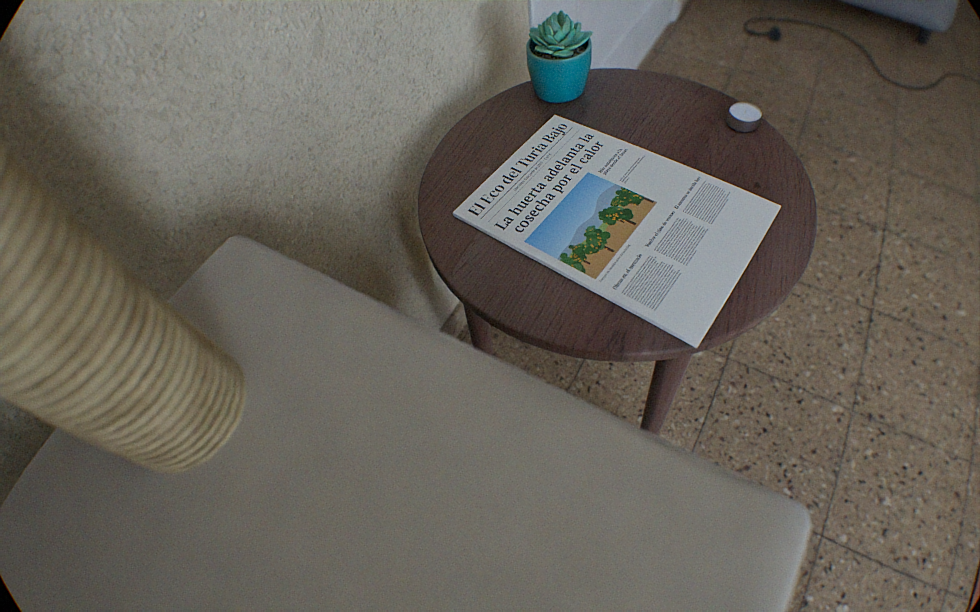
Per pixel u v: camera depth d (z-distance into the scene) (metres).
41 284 0.154
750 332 0.961
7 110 0.263
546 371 0.967
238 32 0.394
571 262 0.477
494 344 1.014
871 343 0.913
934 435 0.798
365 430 0.260
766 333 0.955
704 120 0.579
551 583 0.209
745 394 0.893
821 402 0.865
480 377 0.269
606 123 0.594
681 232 0.481
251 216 0.486
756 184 0.513
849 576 0.703
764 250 0.465
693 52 1.514
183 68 0.366
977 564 0.661
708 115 0.583
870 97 1.319
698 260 0.461
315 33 0.464
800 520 0.211
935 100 1.293
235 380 0.272
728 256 0.459
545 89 0.609
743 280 0.450
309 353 0.290
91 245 0.182
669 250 0.471
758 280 0.448
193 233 0.435
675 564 0.208
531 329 0.447
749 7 1.651
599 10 1.061
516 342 1.010
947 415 0.813
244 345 0.298
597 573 0.209
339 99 0.527
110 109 0.329
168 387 0.219
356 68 0.529
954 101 1.286
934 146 1.187
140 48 0.330
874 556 0.712
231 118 0.423
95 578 0.226
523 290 0.472
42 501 0.253
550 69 0.579
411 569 0.220
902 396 0.847
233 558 0.230
